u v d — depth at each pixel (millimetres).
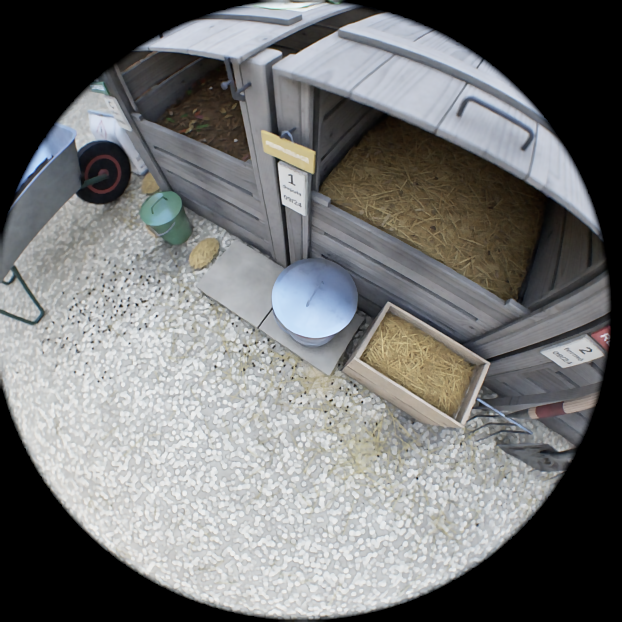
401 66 450
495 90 416
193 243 1395
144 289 1304
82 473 1005
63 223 1474
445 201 822
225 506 980
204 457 1044
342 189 844
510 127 391
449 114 396
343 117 773
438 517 952
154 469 1024
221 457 1044
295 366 1160
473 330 852
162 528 944
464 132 380
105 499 972
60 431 1065
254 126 647
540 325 614
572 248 633
